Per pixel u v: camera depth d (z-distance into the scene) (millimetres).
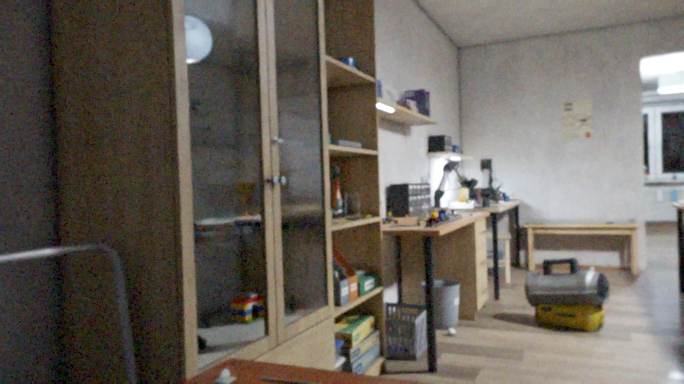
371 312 2749
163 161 1229
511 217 5977
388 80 3872
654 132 10007
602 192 5595
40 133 1358
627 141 5489
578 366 2751
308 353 1759
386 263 3734
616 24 5486
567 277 3444
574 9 4944
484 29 5476
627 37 5467
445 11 4856
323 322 1866
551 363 2805
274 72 1604
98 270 1324
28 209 1323
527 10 4918
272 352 1555
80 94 1333
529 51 5855
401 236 3903
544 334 3329
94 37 1308
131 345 1243
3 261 1005
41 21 1370
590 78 5614
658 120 9957
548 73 5781
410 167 4327
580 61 5649
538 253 5870
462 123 6176
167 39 1217
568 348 3042
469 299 3710
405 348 3082
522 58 5887
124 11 1266
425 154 4763
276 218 1594
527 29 5536
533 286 3575
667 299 4179
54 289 1383
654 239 8108
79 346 1358
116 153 1289
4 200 1270
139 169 1260
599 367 2729
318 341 1827
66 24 1346
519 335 3322
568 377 2602
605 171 5578
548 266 3591
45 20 1380
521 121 5907
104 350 1322
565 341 3175
